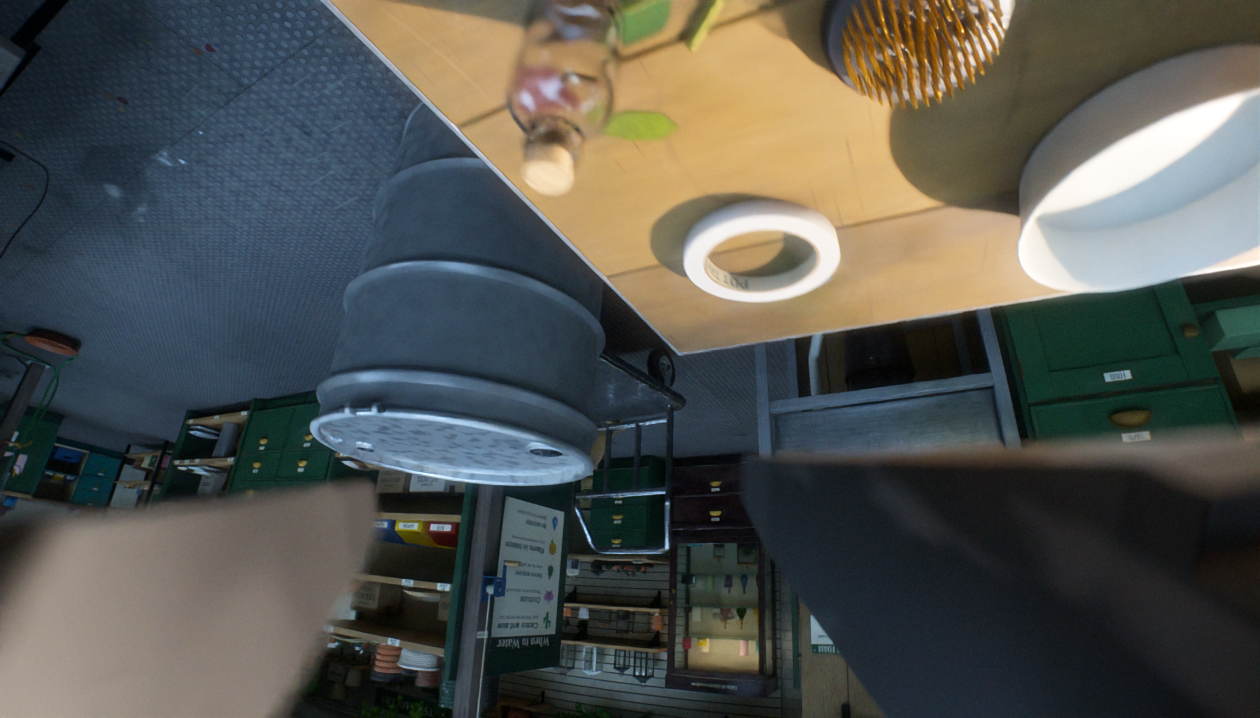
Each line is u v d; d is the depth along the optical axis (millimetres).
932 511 56
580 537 5291
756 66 245
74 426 5591
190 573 52
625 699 4460
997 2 185
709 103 268
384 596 2939
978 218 333
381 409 915
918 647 58
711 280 398
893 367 1649
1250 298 1157
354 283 1133
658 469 4808
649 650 4313
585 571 5135
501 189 1171
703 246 360
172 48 1187
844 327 482
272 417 3695
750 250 383
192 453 4370
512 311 1076
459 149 1204
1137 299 1265
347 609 3213
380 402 952
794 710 3896
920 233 352
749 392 3240
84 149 1501
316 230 1906
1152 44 210
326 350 2953
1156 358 1189
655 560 4461
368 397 962
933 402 1434
